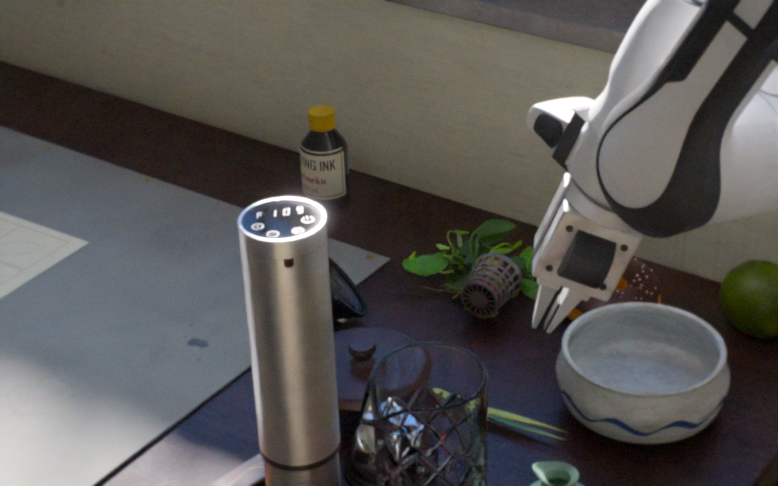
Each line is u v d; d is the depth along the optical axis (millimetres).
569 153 1176
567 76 1566
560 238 1200
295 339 1035
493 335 1472
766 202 1060
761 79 971
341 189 1691
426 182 1749
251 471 1273
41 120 1928
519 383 1402
